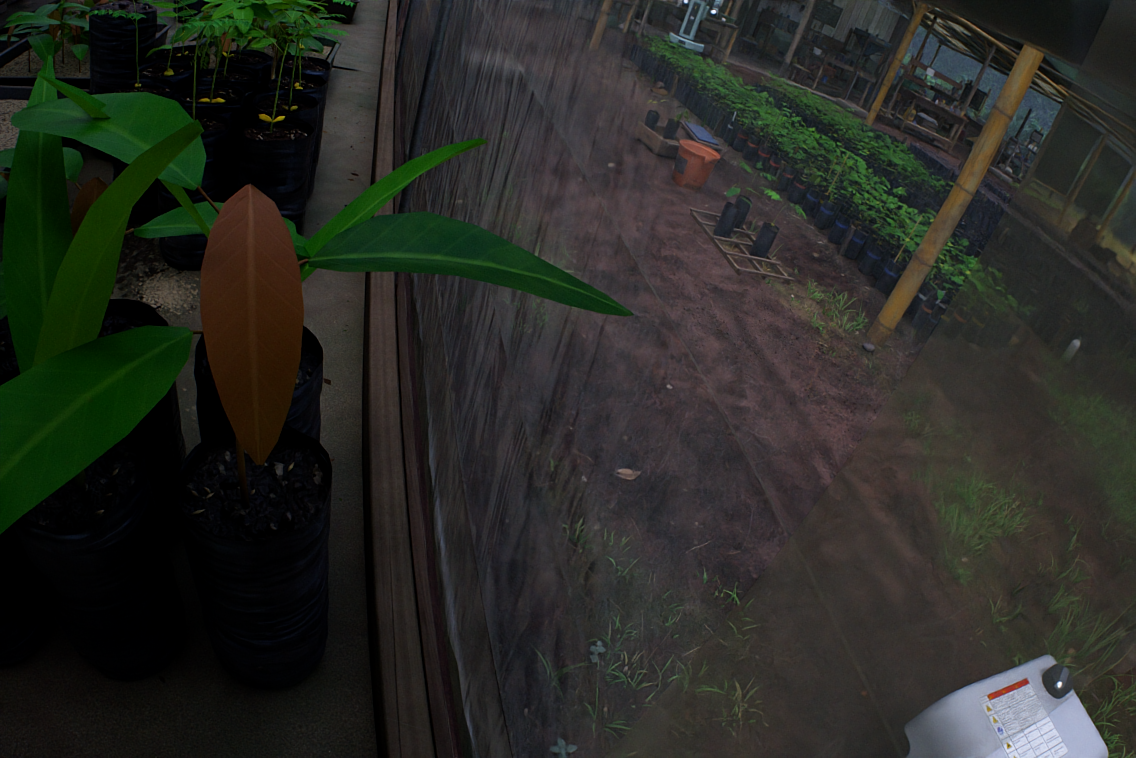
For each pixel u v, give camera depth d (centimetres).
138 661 27.2
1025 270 479.7
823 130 631.2
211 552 23.1
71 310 15.7
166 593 27.8
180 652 30.9
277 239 14.4
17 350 19.6
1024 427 276.7
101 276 15.8
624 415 191.8
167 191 51.1
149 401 15.4
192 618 32.7
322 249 19.7
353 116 99.3
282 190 54.2
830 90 1228.8
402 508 39.7
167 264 56.3
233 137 58.2
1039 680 104.3
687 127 485.5
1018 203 839.2
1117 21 14.5
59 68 75.4
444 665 111.0
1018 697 99.7
